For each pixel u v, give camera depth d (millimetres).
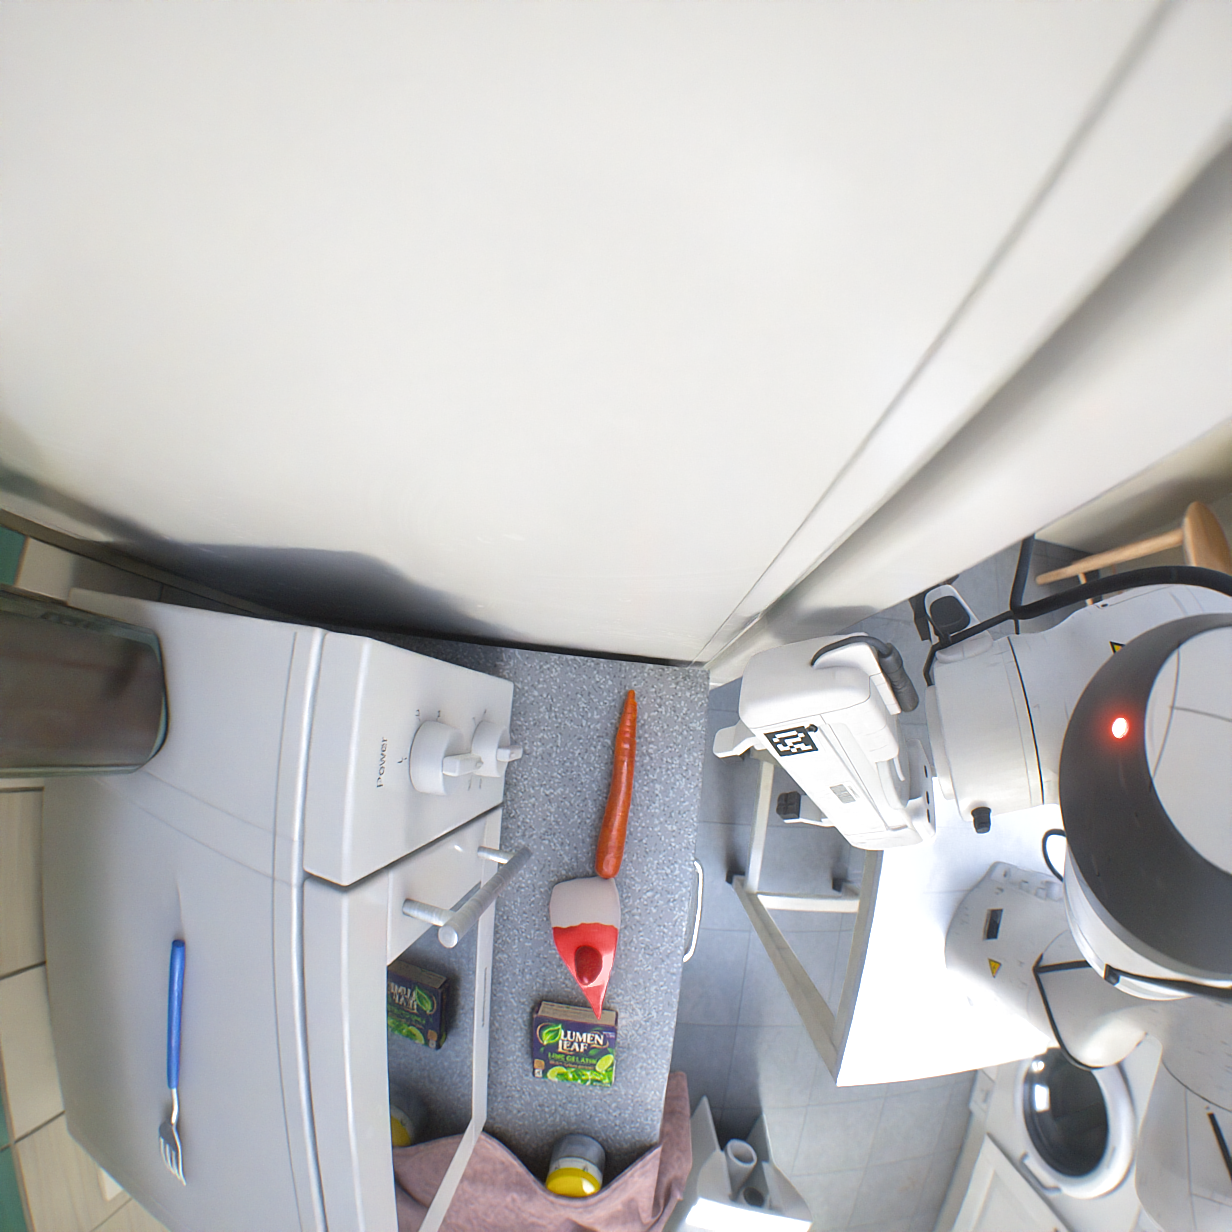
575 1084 380
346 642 196
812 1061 1110
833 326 60
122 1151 136
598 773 440
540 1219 321
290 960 168
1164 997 84
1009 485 87
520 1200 328
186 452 109
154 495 143
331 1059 159
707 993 1180
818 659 213
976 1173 818
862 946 460
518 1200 328
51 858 179
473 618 362
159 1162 137
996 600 1337
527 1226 320
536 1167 358
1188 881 54
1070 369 56
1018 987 314
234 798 183
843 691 203
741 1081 1114
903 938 445
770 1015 1153
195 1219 128
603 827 411
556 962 407
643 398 86
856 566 163
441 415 96
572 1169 316
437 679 273
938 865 458
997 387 75
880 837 293
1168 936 56
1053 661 167
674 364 75
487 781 376
